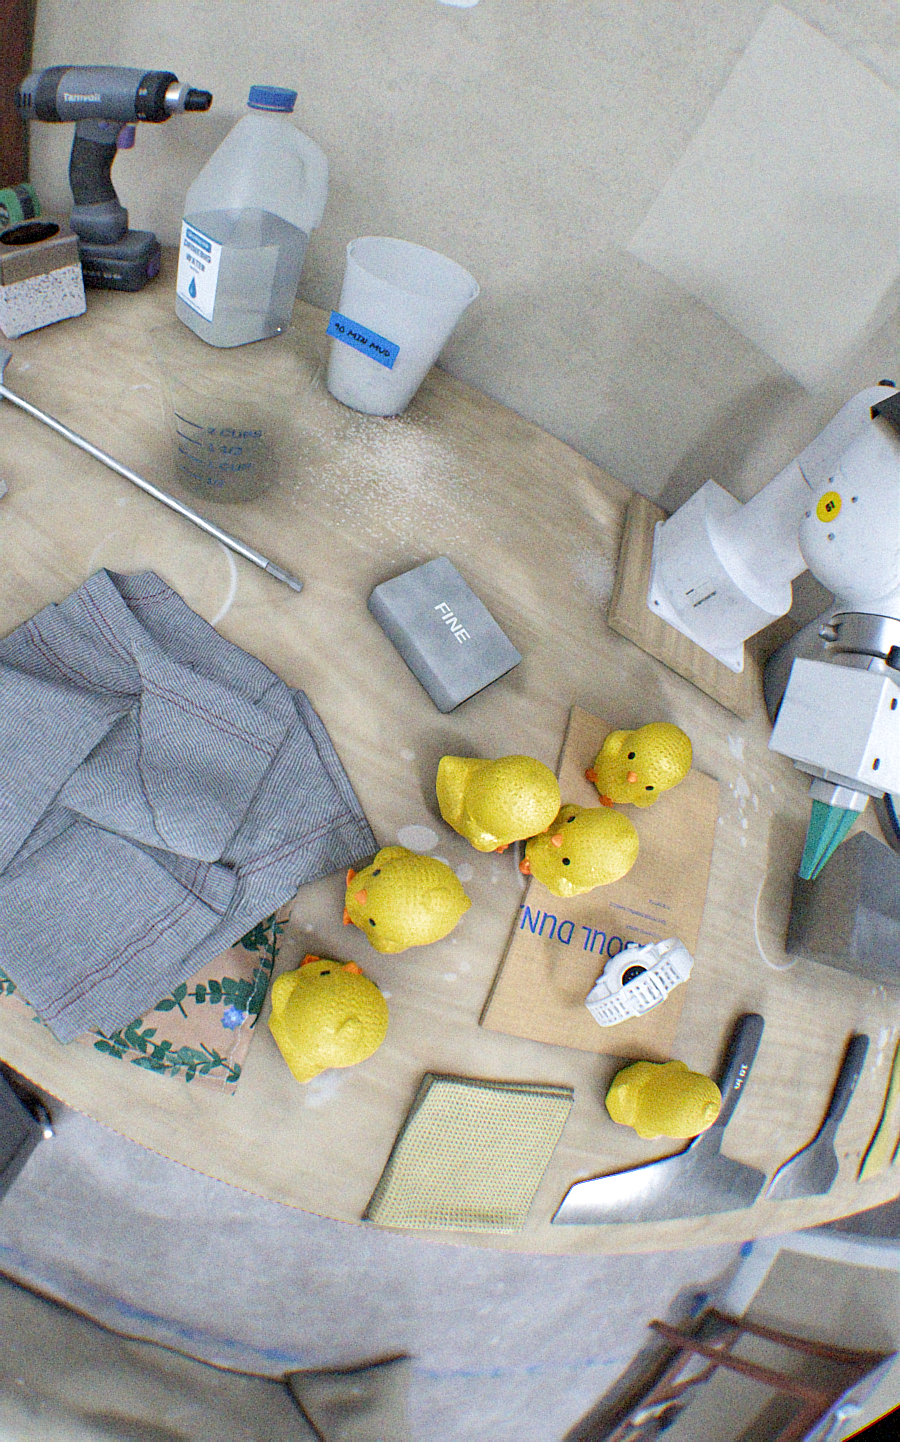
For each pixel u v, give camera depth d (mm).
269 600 366
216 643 332
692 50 223
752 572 384
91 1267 433
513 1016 264
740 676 439
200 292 443
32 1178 525
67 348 439
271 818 282
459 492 469
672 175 326
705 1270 528
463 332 556
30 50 395
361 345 420
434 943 283
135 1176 597
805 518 227
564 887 280
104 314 477
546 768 281
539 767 279
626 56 257
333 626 370
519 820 267
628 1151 223
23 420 386
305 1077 207
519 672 392
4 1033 193
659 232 373
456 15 283
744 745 422
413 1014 258
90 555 346
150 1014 224
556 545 471
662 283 409
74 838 249
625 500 541
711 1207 190
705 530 407
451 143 395
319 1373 340
